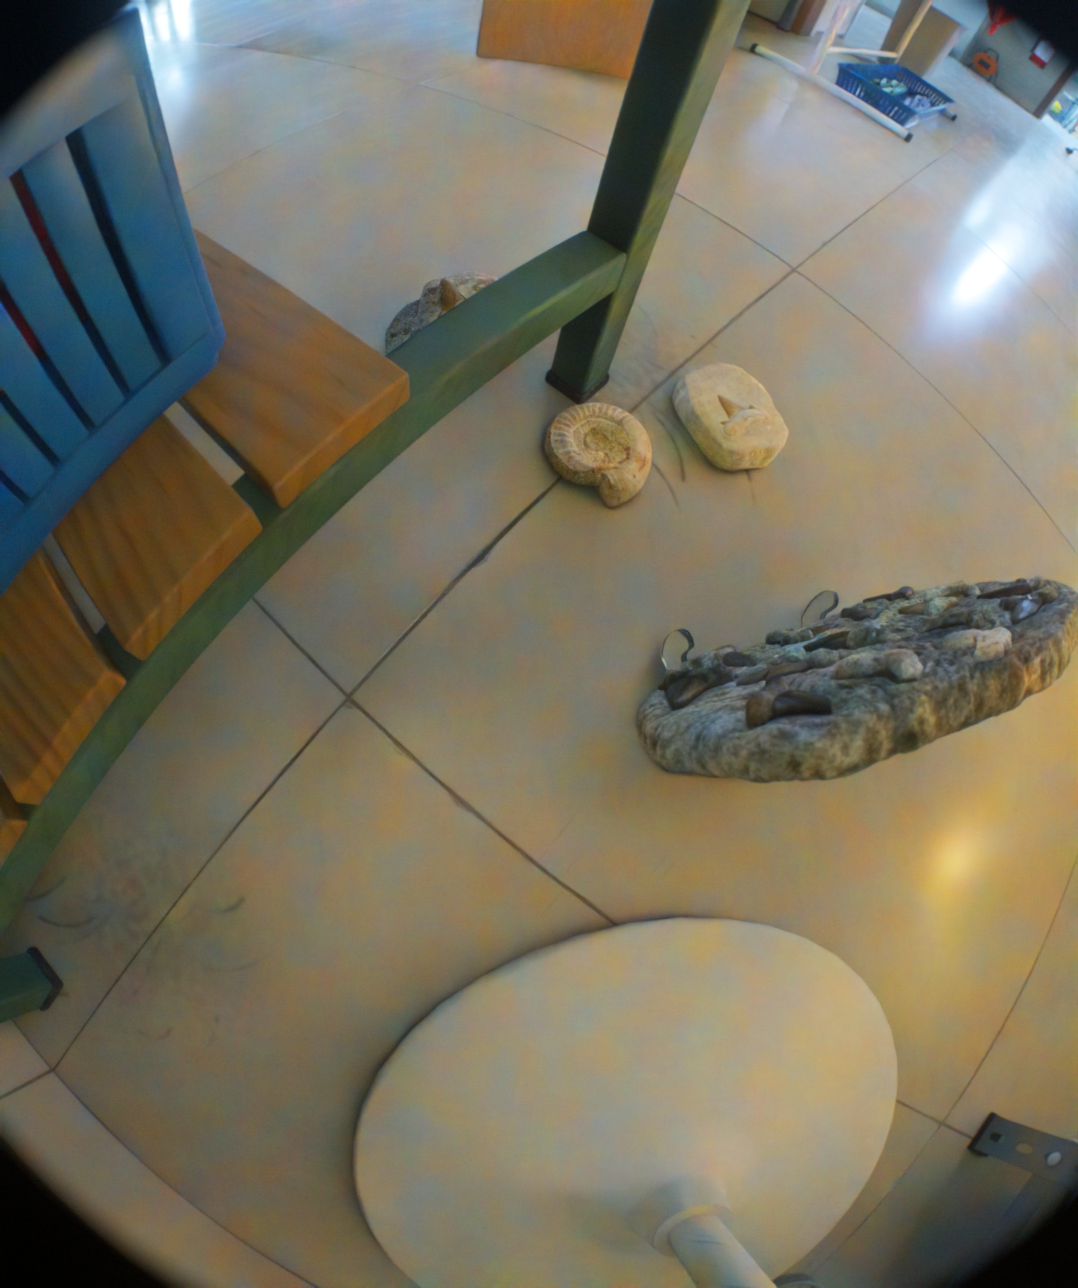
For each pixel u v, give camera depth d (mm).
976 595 303
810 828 379
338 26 672
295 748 342
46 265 106
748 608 417
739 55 840
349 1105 279
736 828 372
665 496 431
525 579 396
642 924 329
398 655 368
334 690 356
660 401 456
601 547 411
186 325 180
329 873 324
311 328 230
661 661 395
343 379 225
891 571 451
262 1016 287
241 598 234
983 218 790
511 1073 280
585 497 420
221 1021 280
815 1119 286
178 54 616
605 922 343
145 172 111
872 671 222
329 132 525
